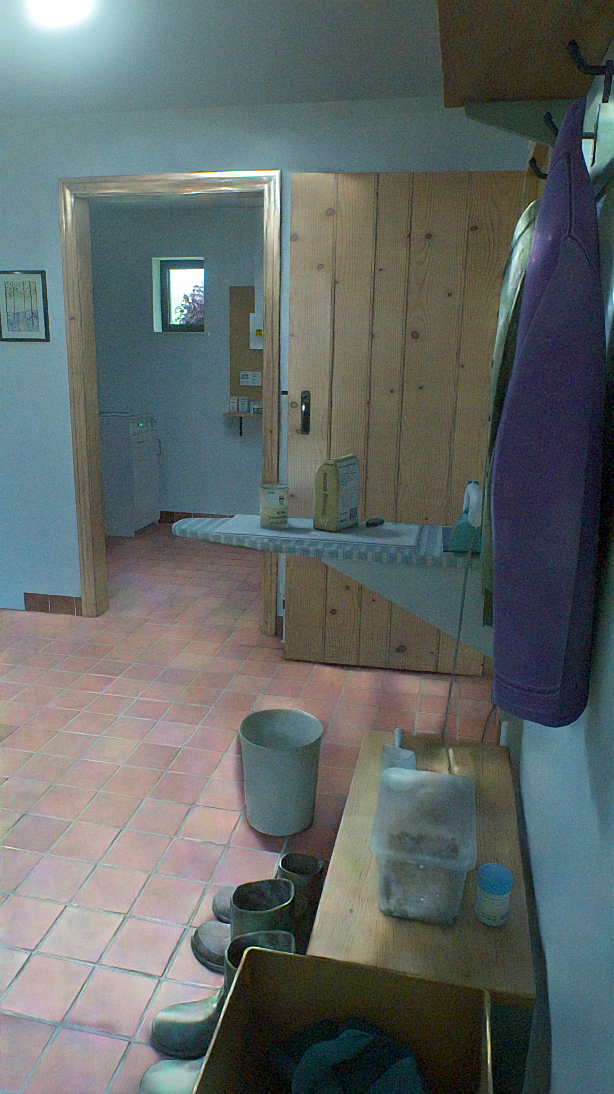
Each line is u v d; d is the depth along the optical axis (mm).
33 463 3623
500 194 2659
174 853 2000
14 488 3679
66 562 3722
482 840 1373
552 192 812
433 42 2366
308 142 3002
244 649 3396
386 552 1732
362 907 1199
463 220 2702
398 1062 995
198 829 2103
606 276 1035
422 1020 1067
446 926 1161
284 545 1785
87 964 1627
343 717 2777
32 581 3792
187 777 2362
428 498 2982
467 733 2675
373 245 2778
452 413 2885
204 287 5342
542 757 1321
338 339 2886
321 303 2863
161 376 5575
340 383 2927
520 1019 1060
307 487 3057
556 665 867
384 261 2785
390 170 2965
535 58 1166
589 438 825
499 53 1151
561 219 780
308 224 2798
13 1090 1338
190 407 5589
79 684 3003
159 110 3090
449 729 2701
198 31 2320
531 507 823
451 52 1153
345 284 2830
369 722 2742
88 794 2258
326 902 1209
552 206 804
